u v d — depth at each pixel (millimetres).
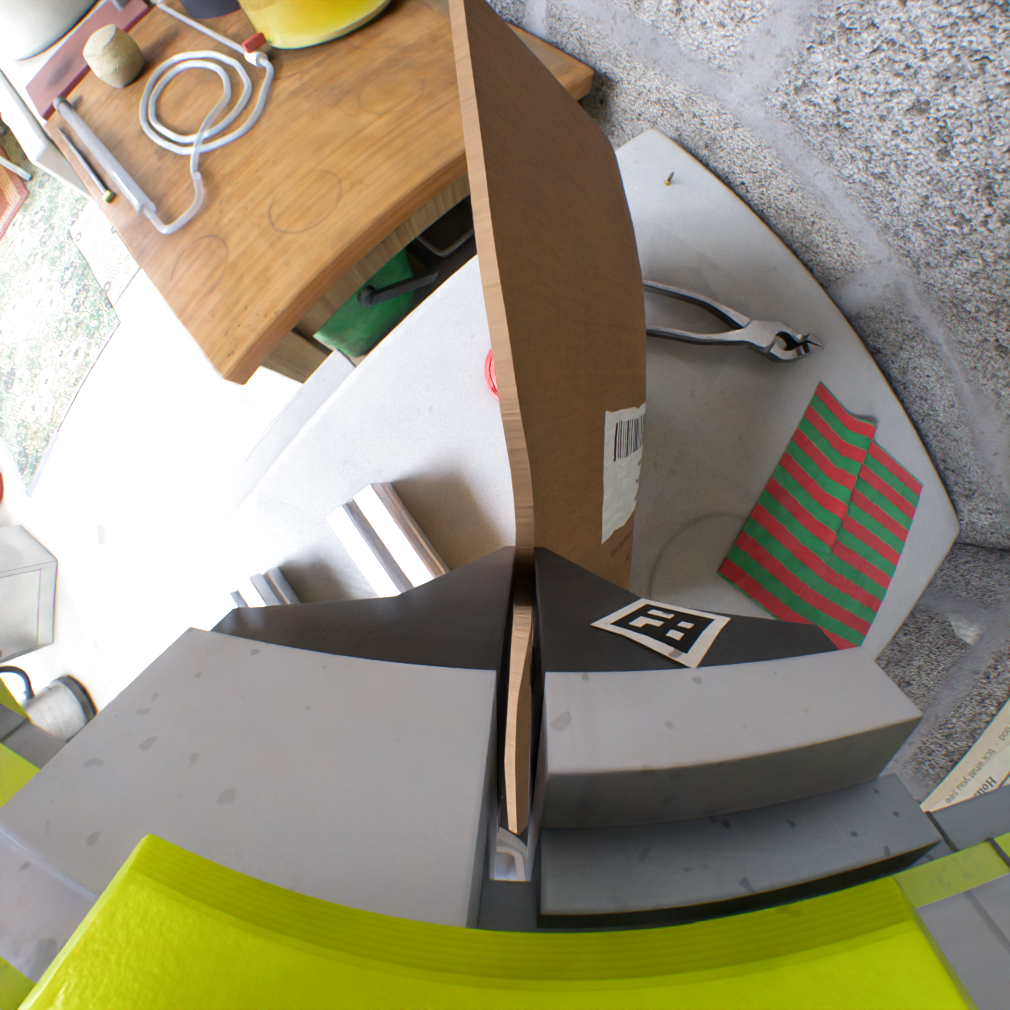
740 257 269
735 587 280
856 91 141
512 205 73
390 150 261
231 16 251
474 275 275
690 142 284
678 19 181
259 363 297
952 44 87
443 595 59
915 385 272
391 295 466
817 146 194
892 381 297
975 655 232
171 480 1155
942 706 233
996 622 230
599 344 125
